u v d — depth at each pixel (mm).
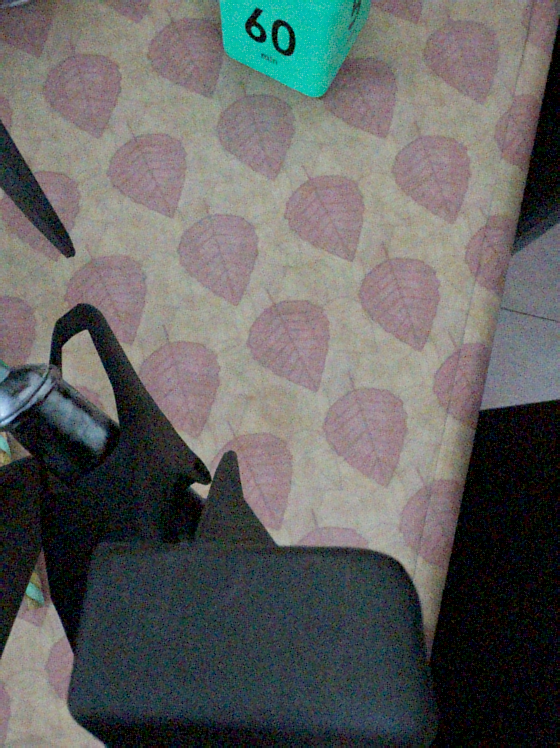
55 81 300
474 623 388
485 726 346
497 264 288
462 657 390
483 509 423
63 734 257
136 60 302
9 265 286
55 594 107
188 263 287
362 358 281
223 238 289
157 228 289
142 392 140
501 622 360
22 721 257
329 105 299
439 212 291
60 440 119
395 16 306
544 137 397
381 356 281
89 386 278
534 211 408
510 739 321
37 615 264
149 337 282
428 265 288
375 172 294
